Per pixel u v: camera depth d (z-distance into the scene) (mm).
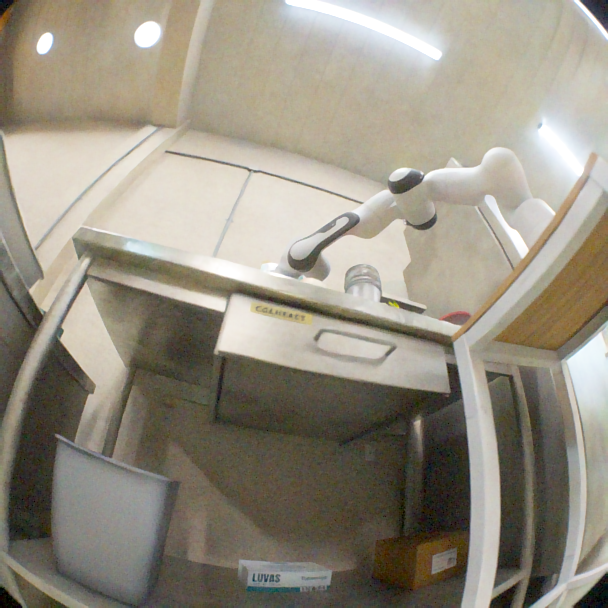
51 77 1390
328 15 1300
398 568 468
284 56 1607
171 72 1492
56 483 265
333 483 884
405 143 2083
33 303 387
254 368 484
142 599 206
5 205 266
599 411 457
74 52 1264
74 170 1436
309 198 1884
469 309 1000
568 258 265
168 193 1526
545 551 285
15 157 1355
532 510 369
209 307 482
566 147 1594
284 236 1570
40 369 321
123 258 466
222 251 1375
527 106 1474
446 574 408
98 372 858
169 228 1365
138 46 1418
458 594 283
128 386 816
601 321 368
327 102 1897
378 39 1411
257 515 750
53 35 979
